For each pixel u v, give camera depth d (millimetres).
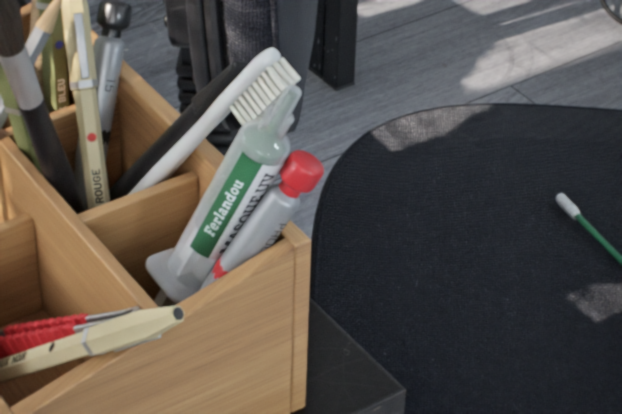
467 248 1136
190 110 610
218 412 605
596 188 1193
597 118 1272
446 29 2234
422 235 1146
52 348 570
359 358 657
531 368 1043
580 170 1210
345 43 2071
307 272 592
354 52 2090
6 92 617
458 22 2249
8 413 547
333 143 2020
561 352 1055
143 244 632
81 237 597
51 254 632
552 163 1216
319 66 2121
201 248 593
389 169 1208
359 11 2264
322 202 1183
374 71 2148
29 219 635
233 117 873
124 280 578
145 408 580
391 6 2277
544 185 1194
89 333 554
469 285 1105
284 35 824
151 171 631
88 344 553
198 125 603
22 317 660
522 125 1257
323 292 1106
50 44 689
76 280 617
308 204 1925
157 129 648
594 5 2298
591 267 1122
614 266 1123
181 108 1021
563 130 1253
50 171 620
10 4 566
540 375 1038
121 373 563
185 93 1015
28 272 649
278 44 812
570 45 2213
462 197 1181
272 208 573
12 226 632
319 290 1108
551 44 2213
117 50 653
